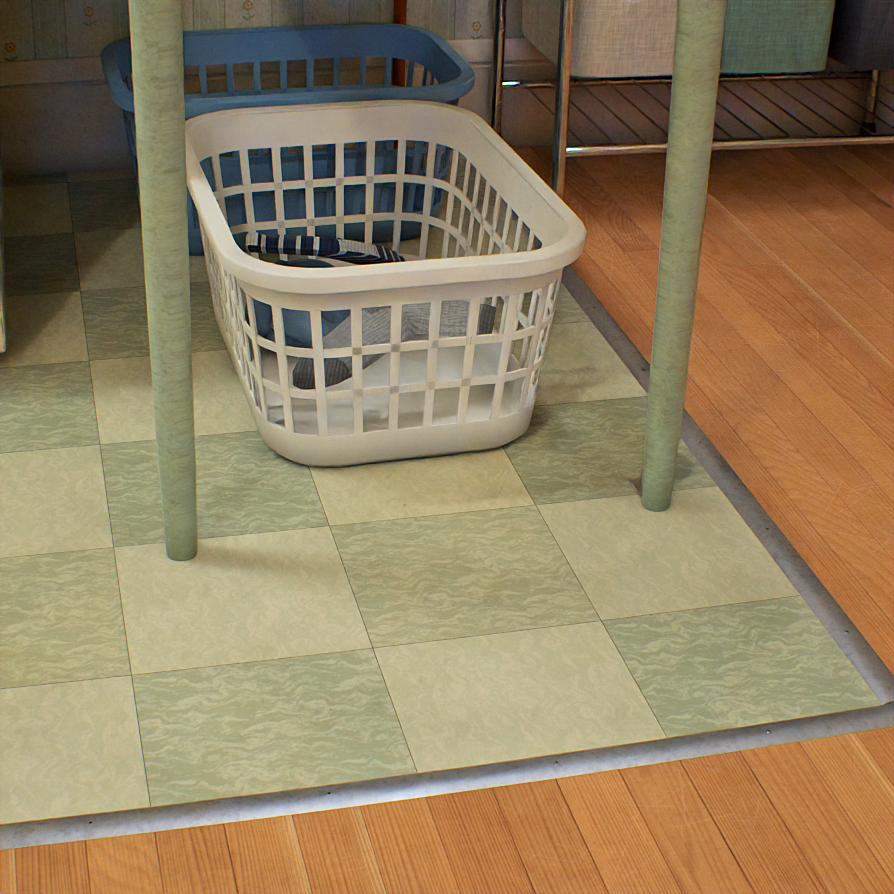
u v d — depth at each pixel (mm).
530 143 2946
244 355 1941
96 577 1695
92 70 2706
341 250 2122
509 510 1837
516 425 1945
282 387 1846
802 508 1857
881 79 3051
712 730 1502
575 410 2053
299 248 2117
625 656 1601
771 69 2596
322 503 1840
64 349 2167
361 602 1671
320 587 1693
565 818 1392
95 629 1614
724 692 1553
